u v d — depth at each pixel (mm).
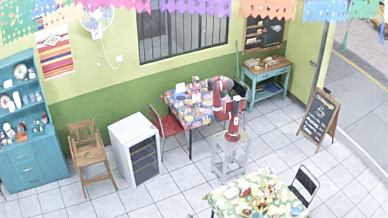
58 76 3822
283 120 5377
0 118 3597
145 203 4012
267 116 5464
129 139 3752
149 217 3834
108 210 3887
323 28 4651
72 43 3690
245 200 3178
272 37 5295
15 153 3564
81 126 3883
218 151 4797
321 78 5160
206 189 4218
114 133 3831
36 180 3974
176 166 4551
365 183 4128
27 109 3793
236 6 4606
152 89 4710
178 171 4475
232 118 3814
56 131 4246
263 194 3016
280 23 5205
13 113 3692
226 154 3897
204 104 4485
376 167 4366
